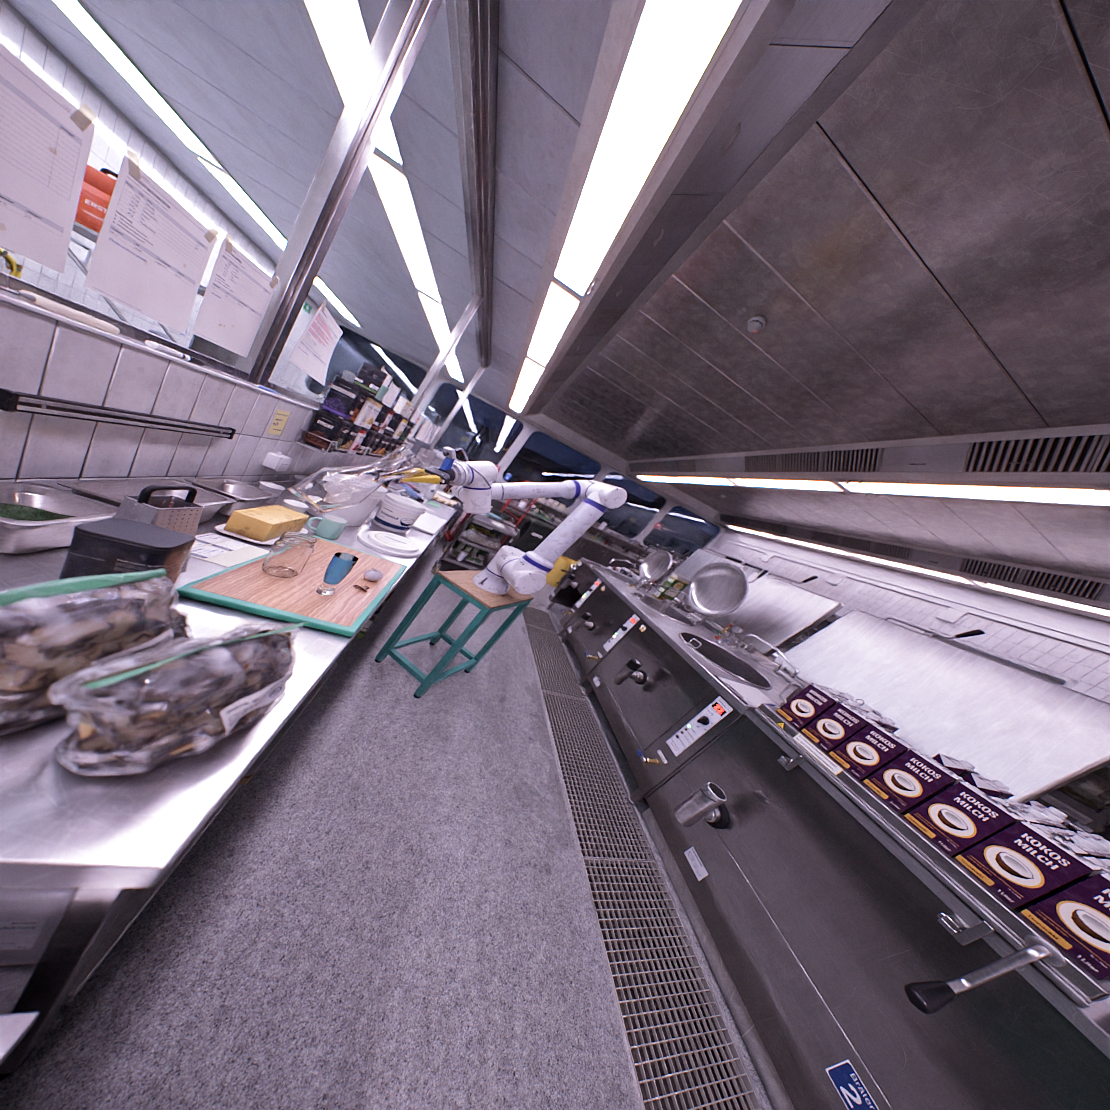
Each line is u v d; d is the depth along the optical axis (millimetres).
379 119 896
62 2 1688
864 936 791
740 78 926
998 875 705
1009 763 1349
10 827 281
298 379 5848
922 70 898
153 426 779
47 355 560
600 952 954
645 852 1329
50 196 525
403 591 2578
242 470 1184
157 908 695
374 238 2562
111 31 1737
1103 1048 540
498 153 1433
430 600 2635
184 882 743
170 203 655
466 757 1384
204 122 2119
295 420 1276
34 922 455
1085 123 866
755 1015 857
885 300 1523
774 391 2545
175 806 338
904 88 939
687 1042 930
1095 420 1631
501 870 1043
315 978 698
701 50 887
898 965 734
